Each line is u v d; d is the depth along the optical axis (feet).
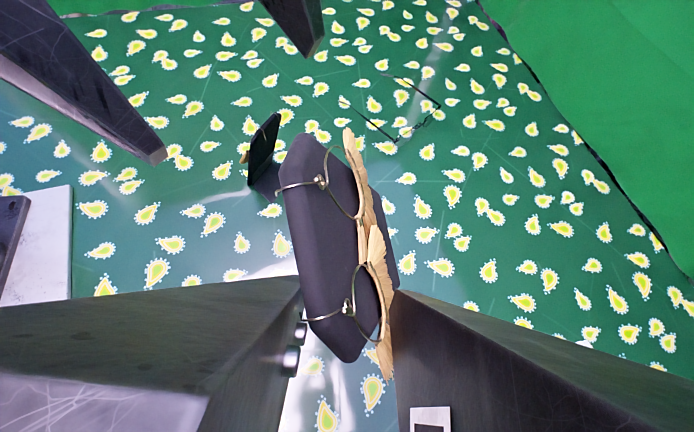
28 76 0.261
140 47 2.012
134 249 1.463
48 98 0.266
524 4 2.266
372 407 1.294
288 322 0.188
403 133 1.941
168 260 1.459
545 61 2.223
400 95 2.079
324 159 0.282
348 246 0.322
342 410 1.278
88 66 0.222
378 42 2.286
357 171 0.384
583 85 1.984
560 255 1.693
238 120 1.848
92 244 1.452
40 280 1.335
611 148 1.957
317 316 0.226
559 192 1.876
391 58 2.226
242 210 1.606
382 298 0.369
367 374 1.344
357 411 1.282
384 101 2.040
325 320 0.226
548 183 1.896
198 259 1.475
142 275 1.418
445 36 2.401
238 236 1.545
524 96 2.206
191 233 1.525
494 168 1.901
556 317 1.543
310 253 0.231
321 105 1.967
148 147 0.268
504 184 1.857
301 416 1.254
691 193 1.640
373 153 1.851
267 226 1.583
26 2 0.191
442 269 1.586
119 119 0.247
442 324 0.205
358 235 0.339
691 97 1.552
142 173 1.634
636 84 1.736
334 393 1.300
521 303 1.554
